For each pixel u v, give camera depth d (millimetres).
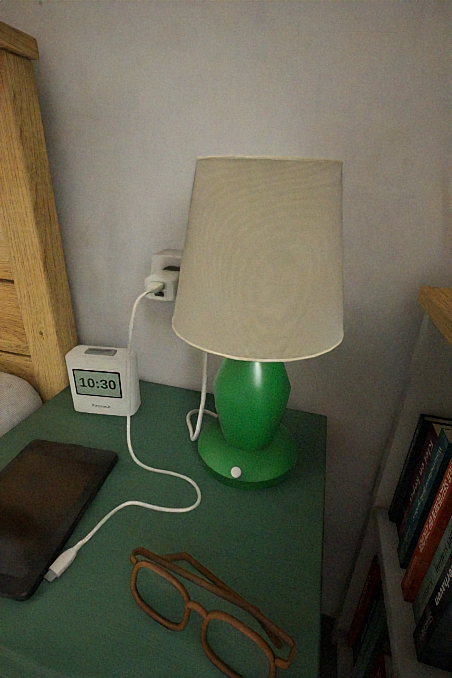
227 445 394
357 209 411
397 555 447
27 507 336
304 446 439
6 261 509
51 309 508
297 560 307
